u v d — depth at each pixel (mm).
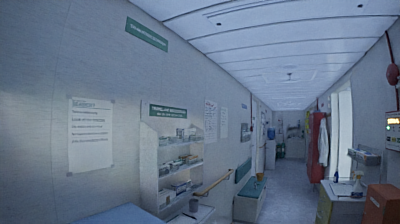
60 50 543
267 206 2803
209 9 915
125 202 796
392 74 739
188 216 1096
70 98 586
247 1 816
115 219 635
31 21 433
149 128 876
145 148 882
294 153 6695
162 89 1084
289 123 7330
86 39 636
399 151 673
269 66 1838
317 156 2984
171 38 1165
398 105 734
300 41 1201
